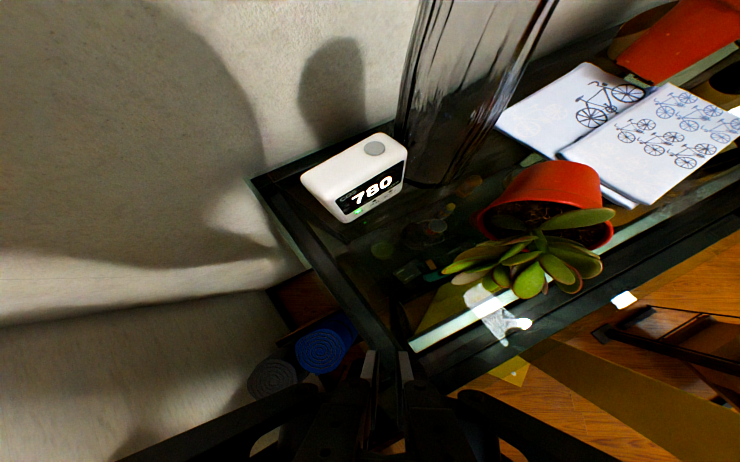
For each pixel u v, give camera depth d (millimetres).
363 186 167
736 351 695
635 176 216
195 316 625
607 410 371
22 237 209
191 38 136
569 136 245
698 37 206
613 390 379
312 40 167
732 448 249
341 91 220
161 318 541
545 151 236
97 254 279
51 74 123
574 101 258
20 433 286
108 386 383
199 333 599
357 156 159
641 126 238
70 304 361
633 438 854
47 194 183
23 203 181
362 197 184
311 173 156
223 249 431
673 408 306
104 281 343
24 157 153
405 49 209
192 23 130
